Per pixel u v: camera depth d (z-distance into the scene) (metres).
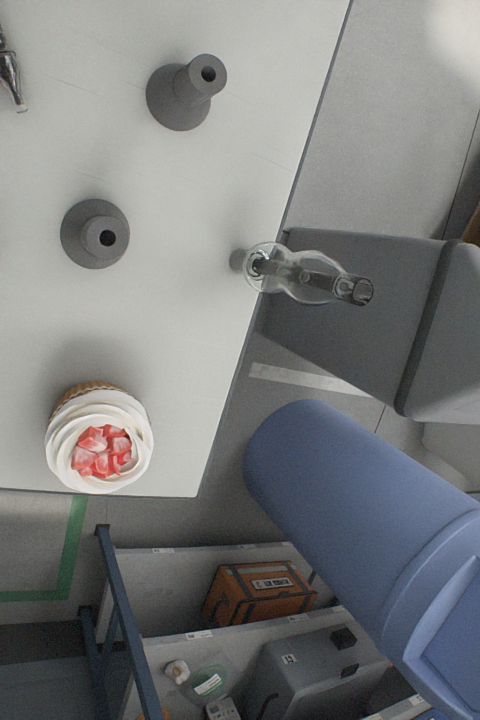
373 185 1.409
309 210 1.327
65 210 0.231
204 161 0.259
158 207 0.255
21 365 0.245
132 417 0.240
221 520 1.534
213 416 0.316
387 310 0.914
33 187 0.220
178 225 0.264
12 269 0.228
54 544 1.261
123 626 0.965
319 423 1.362
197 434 0.314
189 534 1.488
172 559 1.309
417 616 0.794
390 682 1.481
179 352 0.289
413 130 1.419
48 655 1.205
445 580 0.793
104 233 0.245
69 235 0.225
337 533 1.042
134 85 0.227
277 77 0.262
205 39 0.235
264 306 1.355
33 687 1.092
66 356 0.256
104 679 1.191
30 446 0.261
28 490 0.269
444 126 1.479
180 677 0.931
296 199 1.295
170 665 0.951
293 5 0.251
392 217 1.485
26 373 0.247
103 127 0.227
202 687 0.982
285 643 1.125
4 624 1.256
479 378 0.699
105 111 0.224
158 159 0.246
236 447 1.466
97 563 1.351
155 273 0.266
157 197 0.253
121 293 0.260
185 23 0.227
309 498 1.163
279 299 1.302
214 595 1.372
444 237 1.636
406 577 0.844
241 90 0.255
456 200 1.612
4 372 0.241
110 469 0.241
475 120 1.544
